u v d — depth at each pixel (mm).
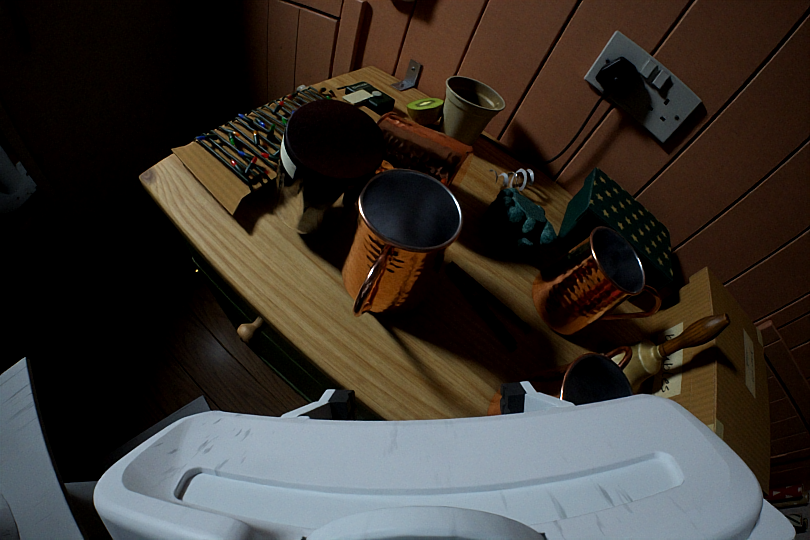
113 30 456
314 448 90
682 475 58
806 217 258
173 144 943
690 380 283
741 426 226
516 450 85
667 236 404
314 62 582
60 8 277
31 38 257
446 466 81
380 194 262
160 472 64
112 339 764
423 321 308
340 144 218
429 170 308
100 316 775
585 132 424
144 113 744
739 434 220
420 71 502
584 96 387
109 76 543
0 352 524
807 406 373
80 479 523
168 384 785
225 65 734
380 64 529
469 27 401
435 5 397
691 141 333
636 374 312
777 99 210
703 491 50
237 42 641
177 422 92
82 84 478
